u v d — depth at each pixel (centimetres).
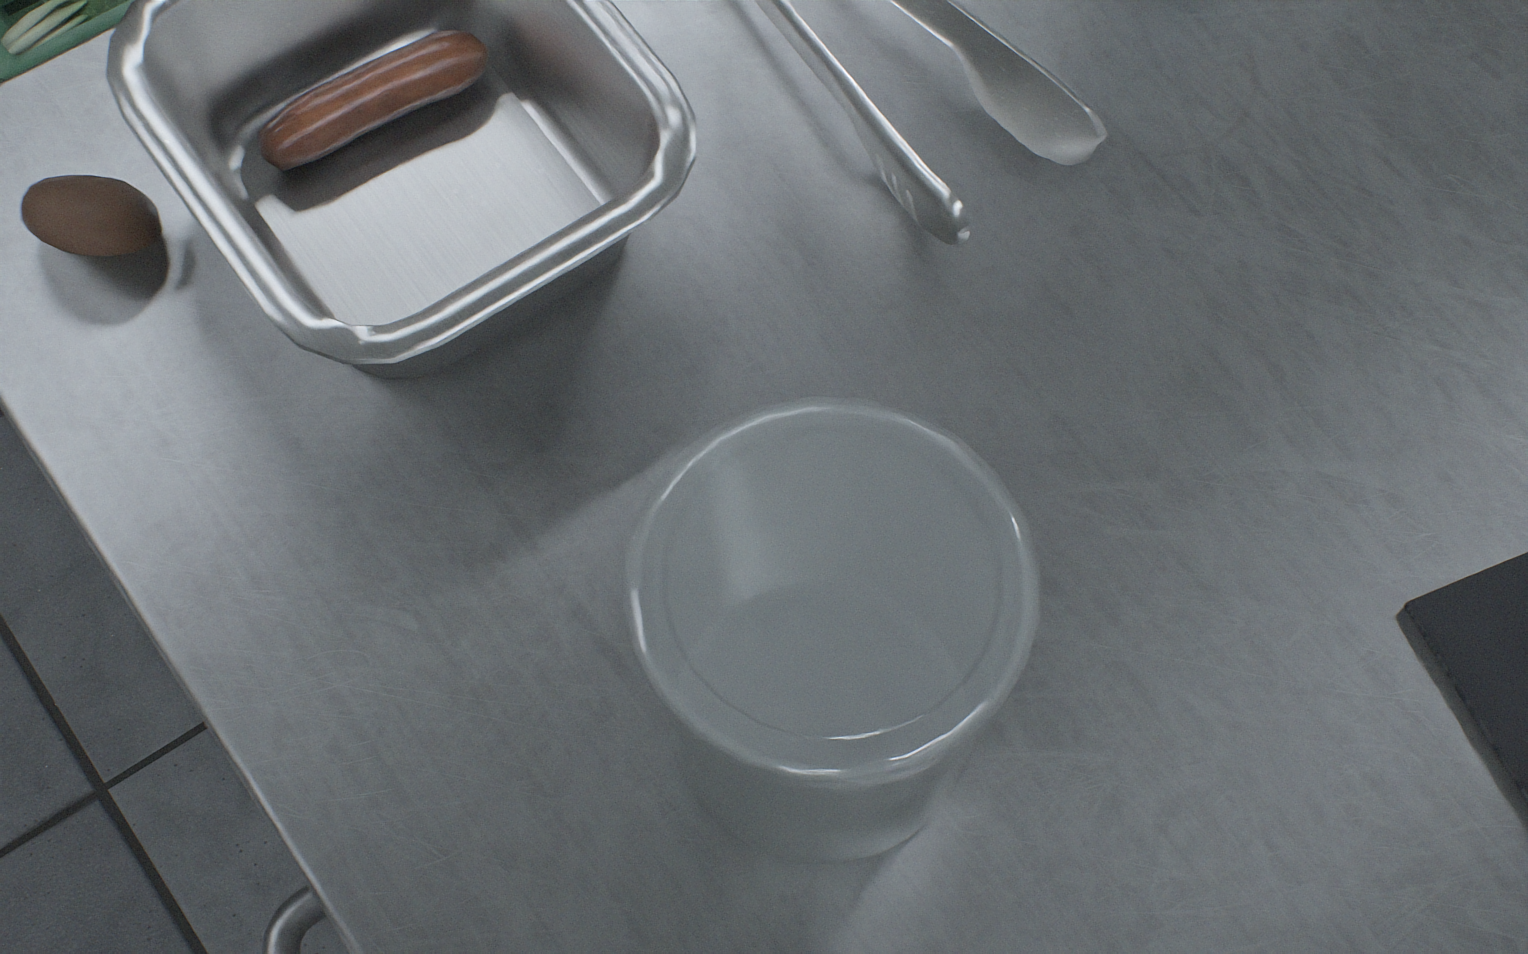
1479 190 87.5
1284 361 84.2
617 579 80.2
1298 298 85.4
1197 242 86.4
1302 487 82.0
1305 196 87.3
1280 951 74.7
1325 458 82.5
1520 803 77.0
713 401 83.3
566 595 79.9
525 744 77.5
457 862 75.7
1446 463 82.4
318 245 85.9
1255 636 79.5
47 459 82.1
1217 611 79.9
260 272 77.9
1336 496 81.8
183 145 80.1
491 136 88.1
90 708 169.6
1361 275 85.8
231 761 78.4
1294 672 78.9
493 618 79.5
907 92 89.3
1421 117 88.9
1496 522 81.4
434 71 86.7
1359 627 79.6
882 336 84.5
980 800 76.8
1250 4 91.2
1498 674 78.5
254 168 87.4
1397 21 90.9
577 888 75.4
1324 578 80.4
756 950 74.5
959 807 76.7
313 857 75.8
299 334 76.9
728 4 91.1
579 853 75.9
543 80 87.7
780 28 88.3
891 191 87.3
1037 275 85.7
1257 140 88.4
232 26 84.8
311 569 80.3
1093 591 80.1
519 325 84.6
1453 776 77.3
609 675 78.6
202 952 161.9
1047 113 86.6
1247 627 79.6
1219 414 83.2
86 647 171.7
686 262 85.9
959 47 88.1
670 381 83.6
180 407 83.0
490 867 75.7
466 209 86.7
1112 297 85.3
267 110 88.2
